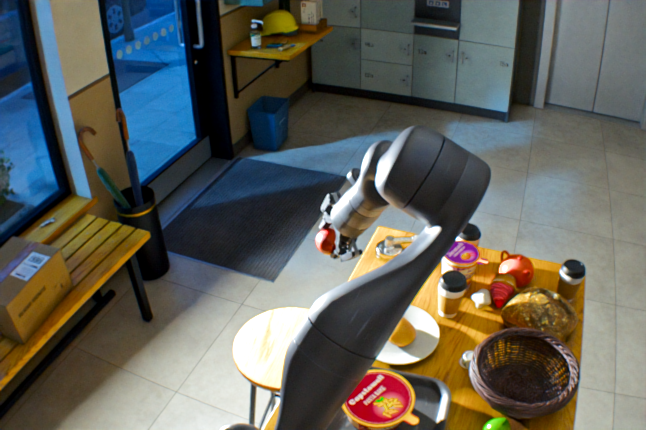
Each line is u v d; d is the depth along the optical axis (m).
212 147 3.901
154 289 2.790
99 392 2.215
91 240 2.397
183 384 2.273
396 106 4.612
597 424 1.974
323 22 3.840
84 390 2.219
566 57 4.385
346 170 3.744
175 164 3.528
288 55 3.395
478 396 1.076
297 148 4.023
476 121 4.357
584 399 2.093
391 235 1.551
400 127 4.275
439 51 4.232
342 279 2.834
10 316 1.766
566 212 3.263
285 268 2.918
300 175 3.697
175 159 3.527
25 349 1.829
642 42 4.009
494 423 0.954
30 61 2.257
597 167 3.724
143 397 2.205
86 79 2.427
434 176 0.546
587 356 2.294
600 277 2.741
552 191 3.469
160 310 2.660
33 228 2.431
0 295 1.787
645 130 4.256
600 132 4.205
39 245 2.039
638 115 4.350
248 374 1.510
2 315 1.781
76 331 2.329
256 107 3.987
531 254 2.939
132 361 2.376
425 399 1.076
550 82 4.565
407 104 4.641
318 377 0.576
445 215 0.557
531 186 3.525
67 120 2.414
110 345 2.455
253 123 3.901
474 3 3.912
